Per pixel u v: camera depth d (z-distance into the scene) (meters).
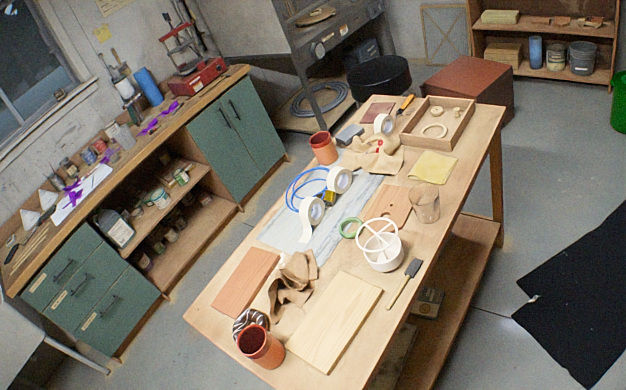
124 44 2.006
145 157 1.812
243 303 0.919
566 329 1.484
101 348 1.601
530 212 2.037
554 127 2.543
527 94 2.922
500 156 1.493
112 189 1.653
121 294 1.727
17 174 1.501
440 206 1.067
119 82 1.798
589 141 2.358
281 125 3.097
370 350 0.782
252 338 0.789
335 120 2.962
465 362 1.495
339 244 1.038
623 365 1.298
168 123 1.921
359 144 1.317
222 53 2.713
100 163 1.787
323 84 3.455
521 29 2.711
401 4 3.427
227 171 2.349
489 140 1.242
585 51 2.826
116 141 1.944
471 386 1.408
